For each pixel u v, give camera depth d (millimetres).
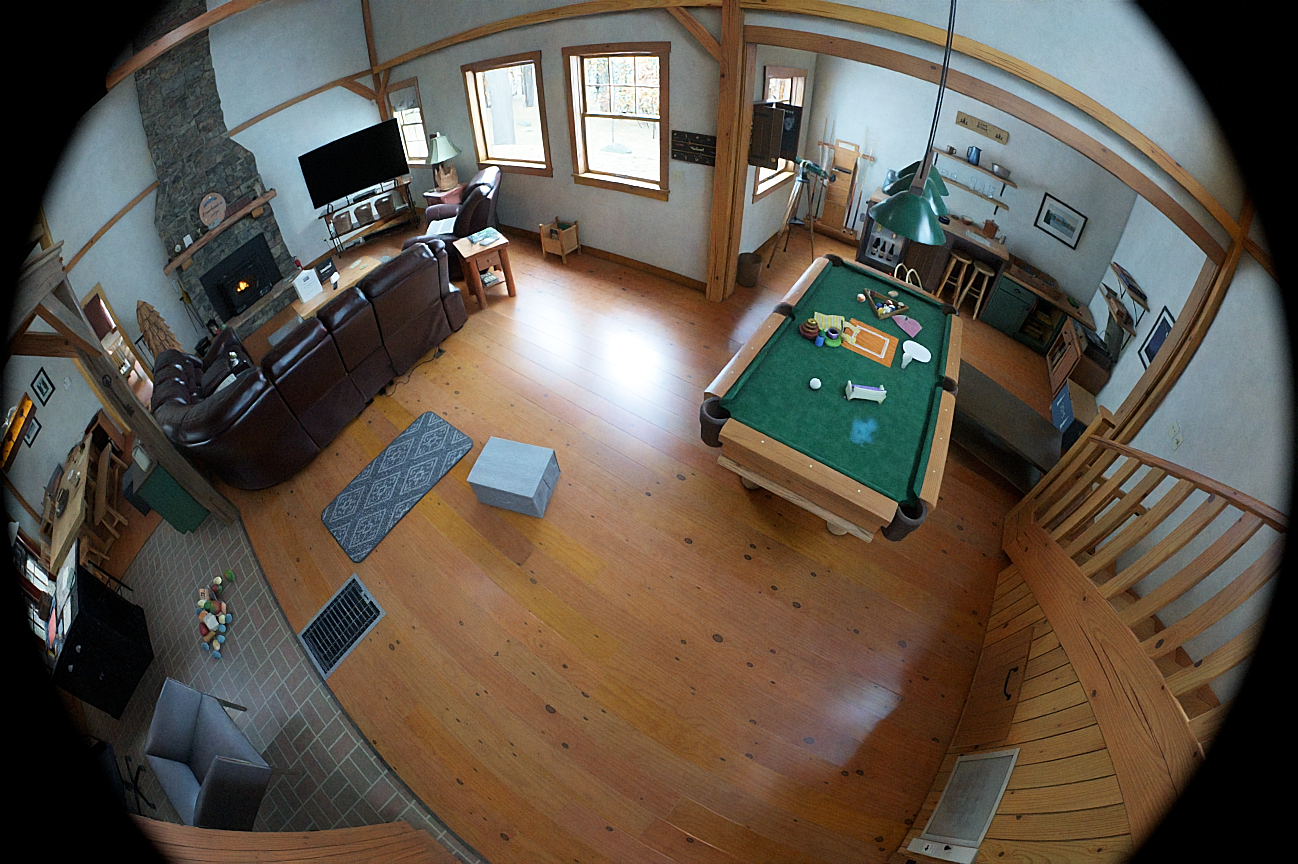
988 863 629
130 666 1203
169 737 795
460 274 4379
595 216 4248
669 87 2810
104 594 1232
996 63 1299
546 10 2598
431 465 2824
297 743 1491
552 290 4203
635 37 2583
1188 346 1237
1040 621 1437
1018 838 608
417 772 1548
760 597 2239
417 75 3982
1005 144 2858
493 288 4290
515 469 2511
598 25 2621
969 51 1361
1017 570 1940
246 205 3481
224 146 2790
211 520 2406
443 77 3829
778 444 1897
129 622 1475
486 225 4088
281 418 2354
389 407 3205
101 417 2434
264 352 3883
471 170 4783
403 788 1471
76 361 1872
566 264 4550
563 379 3355
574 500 2661
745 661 2011
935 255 3890
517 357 3541
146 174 2002
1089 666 888
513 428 3041
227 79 2322
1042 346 3572
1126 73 652
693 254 3898
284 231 4529
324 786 1360
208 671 1602
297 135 3863
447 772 1576
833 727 1734
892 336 2500
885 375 2261
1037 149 2625
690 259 3958
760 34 2110
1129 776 336
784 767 1625
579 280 4312
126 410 1339
